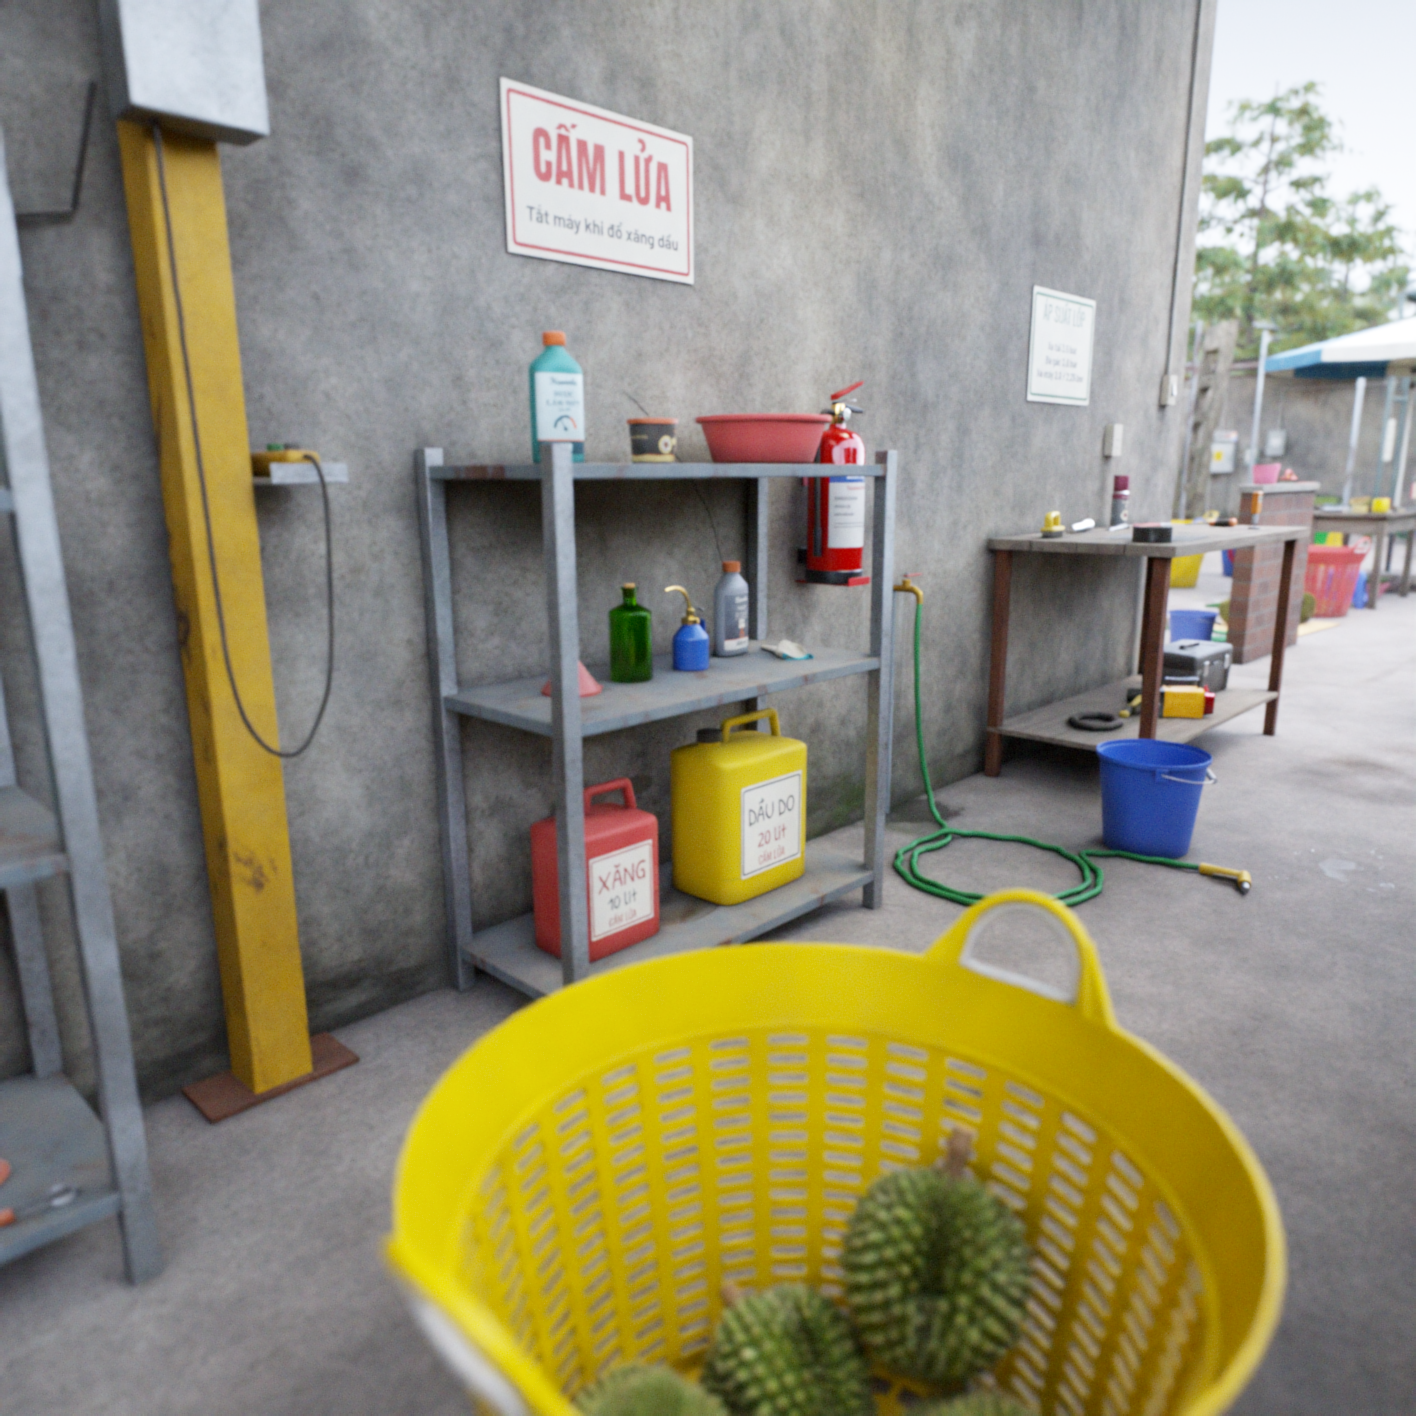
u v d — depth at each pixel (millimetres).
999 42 3078
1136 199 3871
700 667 2228
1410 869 2756
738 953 1239
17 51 1411
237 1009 1753
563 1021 1129
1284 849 2906
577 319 2139
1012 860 2835
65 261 1486
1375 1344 1259
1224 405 18714
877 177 2765
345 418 1817
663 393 2337
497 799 2176
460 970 2122
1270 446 18229
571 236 2090
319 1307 1324
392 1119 1709
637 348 2264
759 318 2523
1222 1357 751
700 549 2497
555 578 1687
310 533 1803
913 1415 1016
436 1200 888
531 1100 1076
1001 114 3143
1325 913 2485
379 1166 1593
